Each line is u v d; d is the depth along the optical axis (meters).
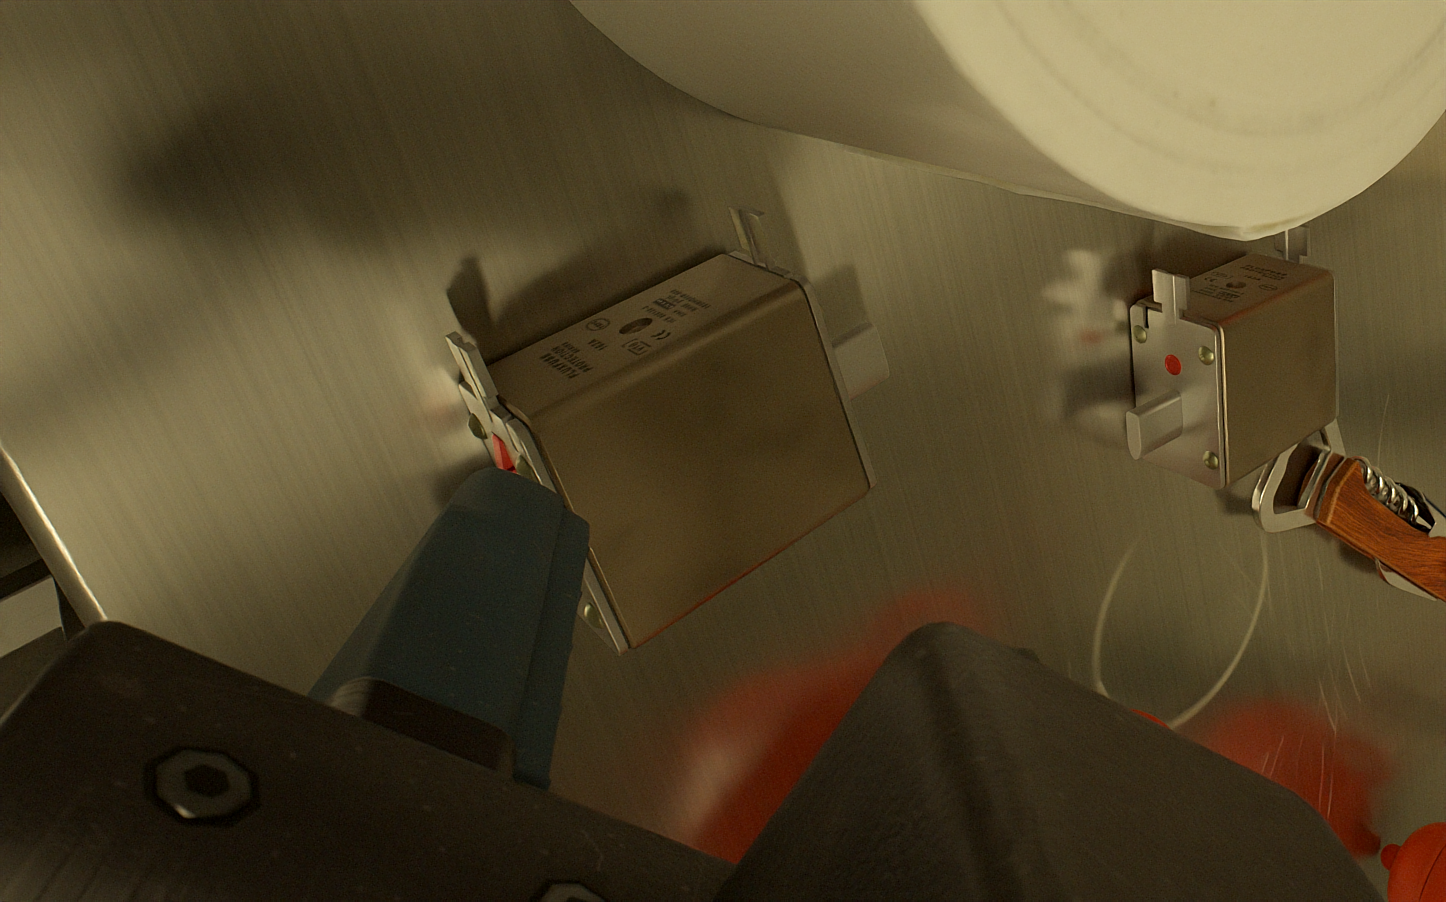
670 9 0.164
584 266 0.200
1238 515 0.349
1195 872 0.052
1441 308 0.420
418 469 0.185
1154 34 0.141
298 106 0.167
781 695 0.241
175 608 0.164
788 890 0.054
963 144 0.148
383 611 0.082
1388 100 0.181
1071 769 0.053
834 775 0.057
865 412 0.246
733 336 0.189
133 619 0.160
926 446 0.260
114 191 0.153
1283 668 0.379
